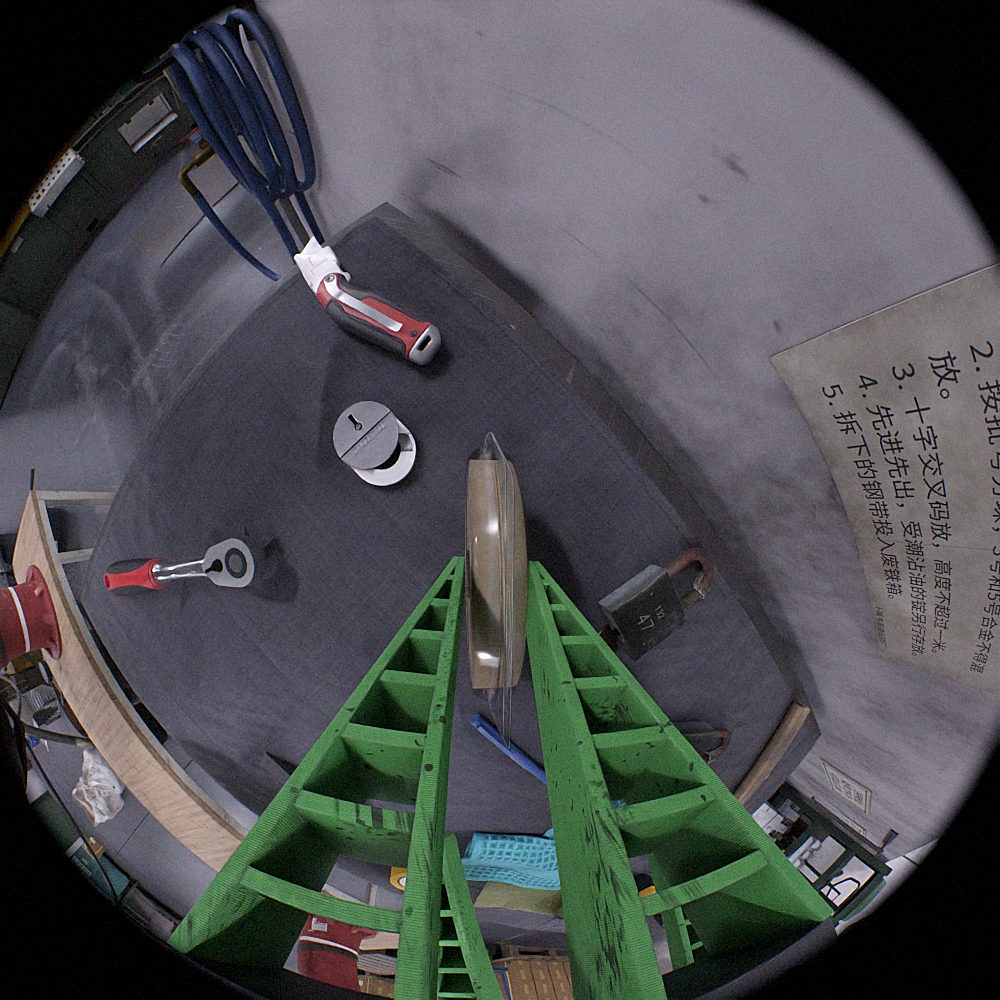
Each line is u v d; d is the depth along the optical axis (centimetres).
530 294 26.2
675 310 16.3
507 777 23.1
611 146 9.8
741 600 25.6
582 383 23.9
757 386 15.2
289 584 21.3
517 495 12.6
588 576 23.8
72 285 72.7
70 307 74.5
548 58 6.3
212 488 20.7
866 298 6.3
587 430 23.7
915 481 8.1
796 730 24.1
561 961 96.8
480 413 23.0
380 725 5.7
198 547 20.5
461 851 22.6
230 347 20.7
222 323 94.2
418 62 8.7
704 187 8.7
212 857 26.8
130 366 87.5
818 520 16.9
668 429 26.1
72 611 27.0
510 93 9.4
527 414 23.3
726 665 25.4
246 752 20.4
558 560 23.5
